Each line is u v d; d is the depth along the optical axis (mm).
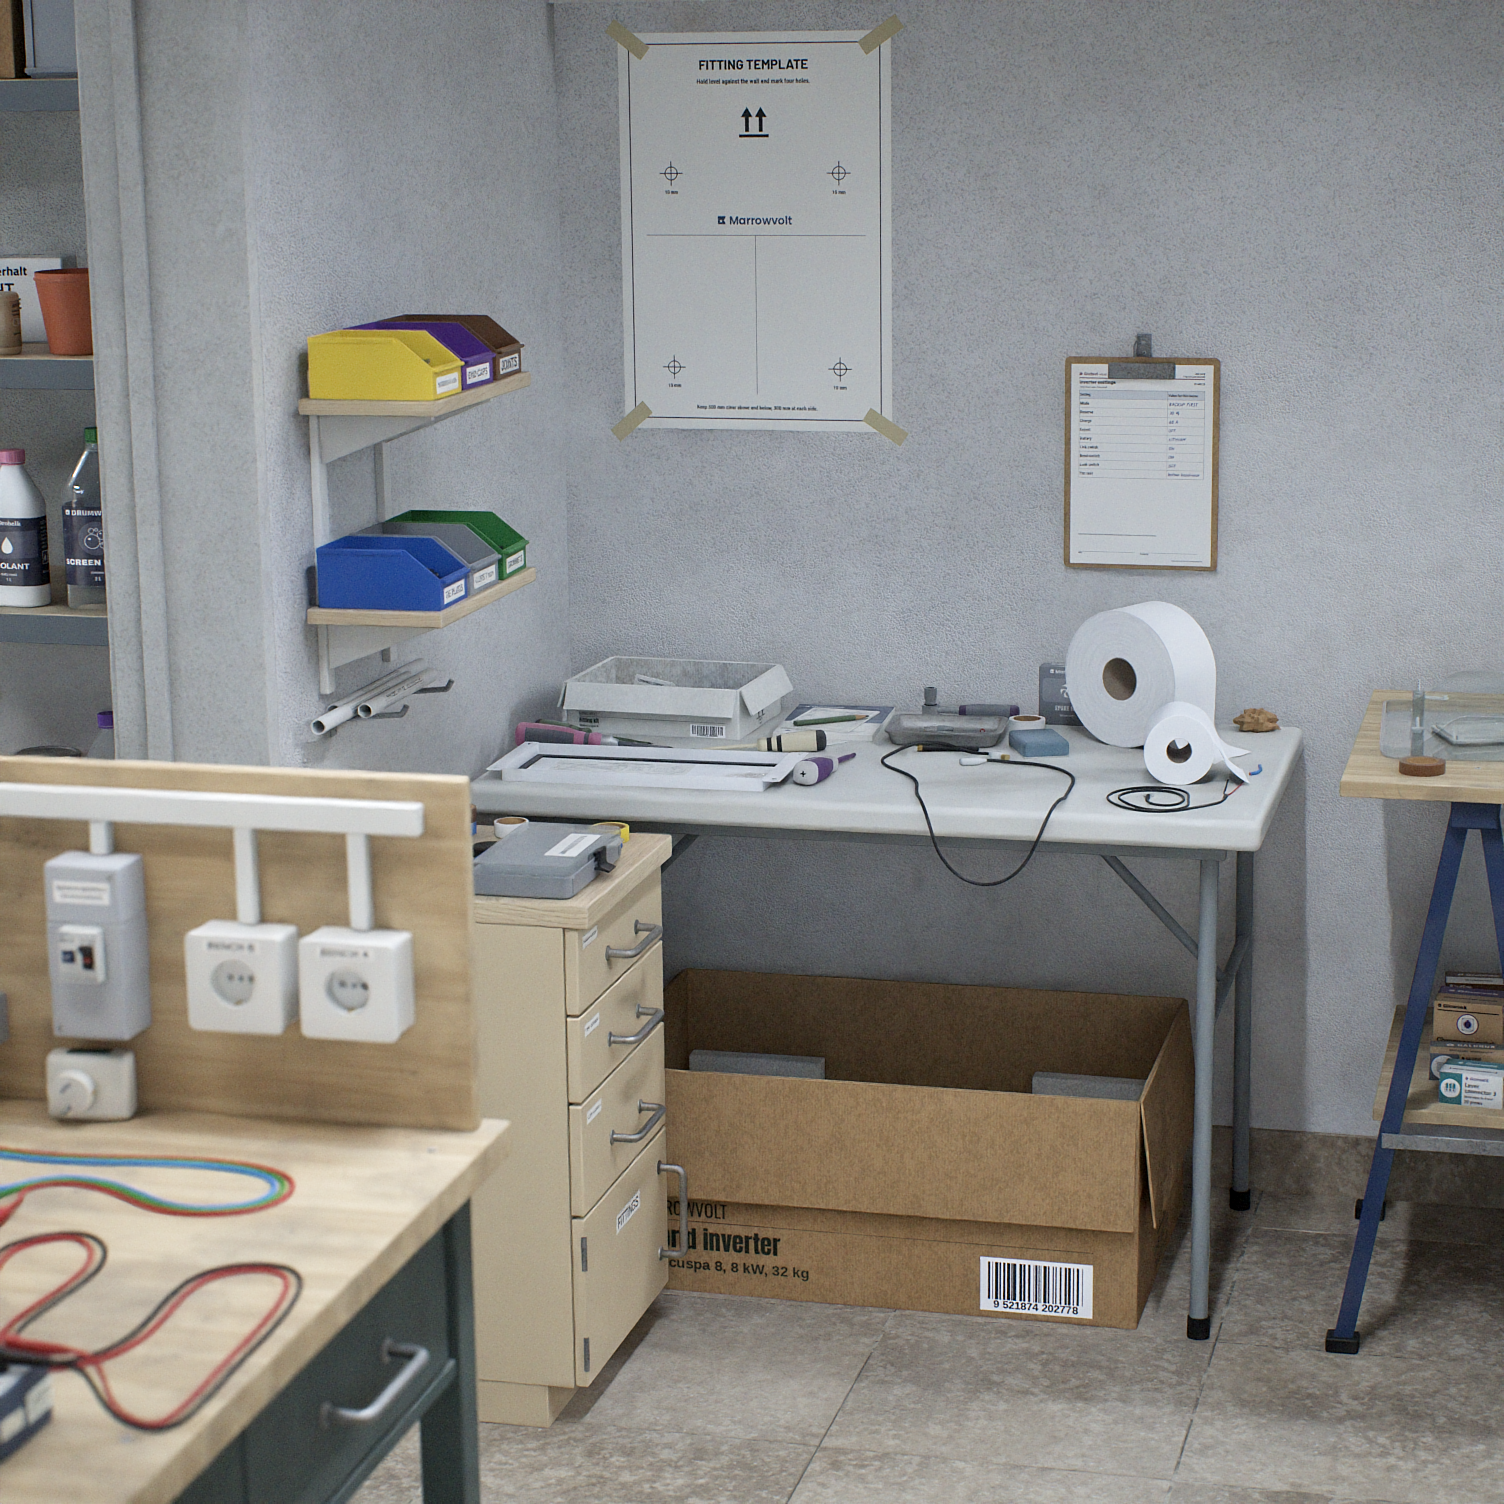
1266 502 4826
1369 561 4806
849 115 4858
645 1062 4377
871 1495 4007
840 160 4875
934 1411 4249
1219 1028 5013
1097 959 5039
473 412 4663
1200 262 4777
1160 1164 4544
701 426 5016
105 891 2704
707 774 4567
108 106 3871
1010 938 5067
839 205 4890
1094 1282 4506
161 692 4002
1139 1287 4515
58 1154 2671
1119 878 5003
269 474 3958
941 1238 4550
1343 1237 4841
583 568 5115
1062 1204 4476
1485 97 4628
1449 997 4583
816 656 5050
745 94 4890
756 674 4981
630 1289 4352
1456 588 4783
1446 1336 4471
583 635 5139
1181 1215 4940
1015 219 4831
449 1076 2716
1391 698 4733
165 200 3878
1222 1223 4905
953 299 4879
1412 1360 4392
